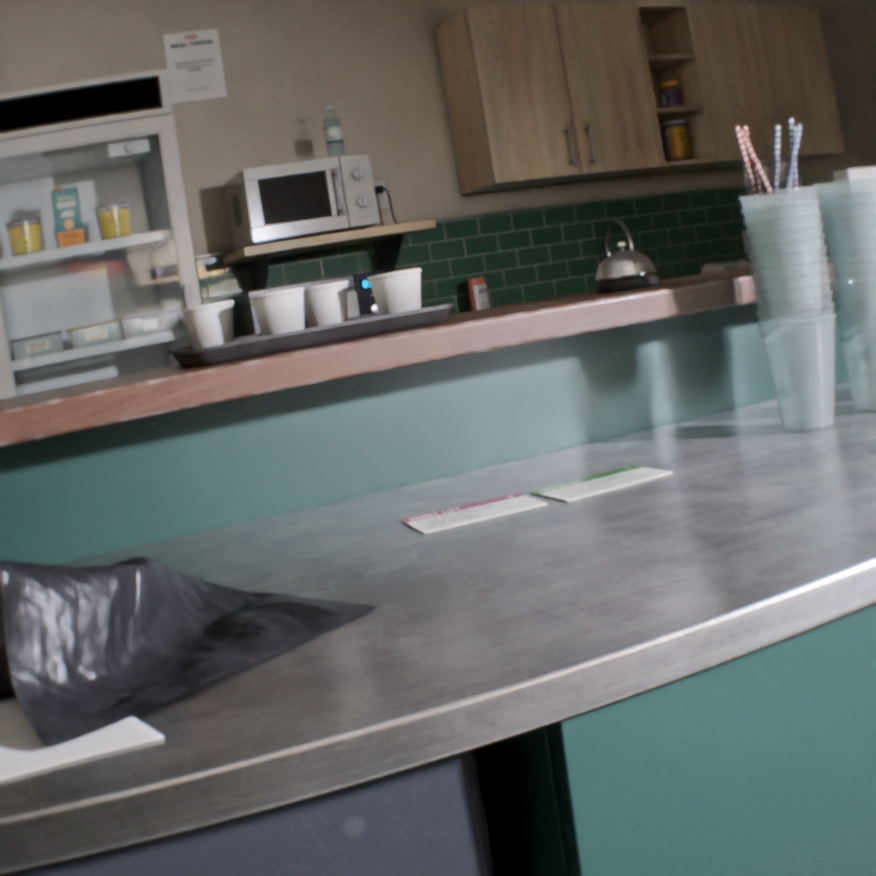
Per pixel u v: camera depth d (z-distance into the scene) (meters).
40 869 0.573
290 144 4.052
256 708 0.621
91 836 0.515
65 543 1.127
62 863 0.578
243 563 1.001
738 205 4.847
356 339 1.150
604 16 4.162
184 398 1.045
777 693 0.710
